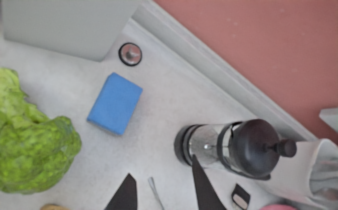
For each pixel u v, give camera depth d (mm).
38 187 345
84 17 376
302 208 630
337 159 564
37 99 447
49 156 336
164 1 476
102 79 498
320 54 423
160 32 530
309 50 426
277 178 562
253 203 630
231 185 607
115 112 466
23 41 436
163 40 549
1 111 360
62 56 471
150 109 536
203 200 142
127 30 530
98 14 369
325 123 584
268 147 391
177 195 545
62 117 377
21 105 379
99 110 454
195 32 512
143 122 527
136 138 517
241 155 387
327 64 434
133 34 535
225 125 441
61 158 347
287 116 622
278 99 584
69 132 361
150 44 549
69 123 380
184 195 552
